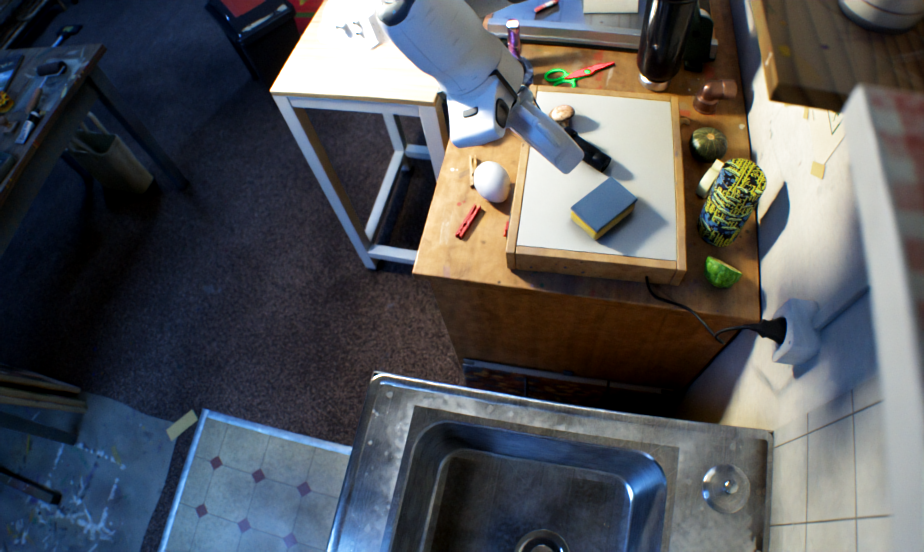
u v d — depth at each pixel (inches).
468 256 37.45
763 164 36.04
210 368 71.93
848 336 21.50
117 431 68.83
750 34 40.75
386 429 30.27
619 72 43.94
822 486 20.79
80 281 81.81
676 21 35.31
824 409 22.07
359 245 69.62
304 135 50.68
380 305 73.46
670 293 34.48
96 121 78.57
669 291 34.56
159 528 62.15
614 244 33.89
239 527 61.49
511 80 23.66
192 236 82.86
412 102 43.19
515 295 38.22
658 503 27.48
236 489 63.76
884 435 17.05
